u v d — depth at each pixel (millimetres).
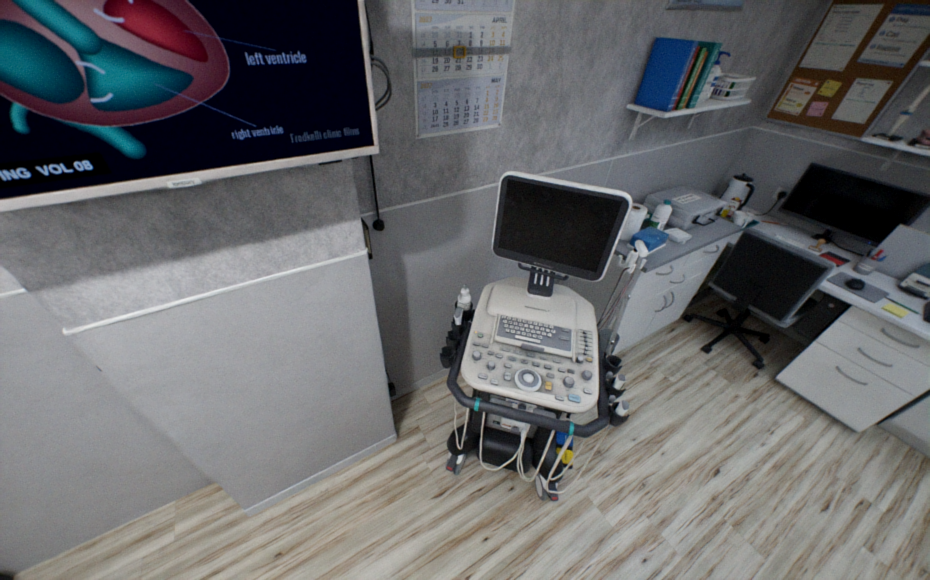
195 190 765
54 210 668
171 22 501
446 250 1583
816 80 2056
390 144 1173
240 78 575
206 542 1504
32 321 947
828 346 1916
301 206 903
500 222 1188
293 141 668
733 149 2426
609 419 1056
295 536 1529
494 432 1604
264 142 644
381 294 1537
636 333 2222
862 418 1883
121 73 505
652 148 1937
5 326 923
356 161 1148
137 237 761
